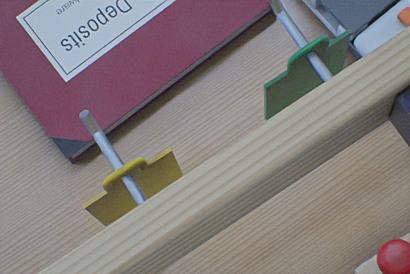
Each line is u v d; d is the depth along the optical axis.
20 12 0.886
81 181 0.872
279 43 0.885
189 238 0.474
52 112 0.864
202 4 0.875
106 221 0.553
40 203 0.870
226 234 0.852
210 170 0.455
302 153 0.458
